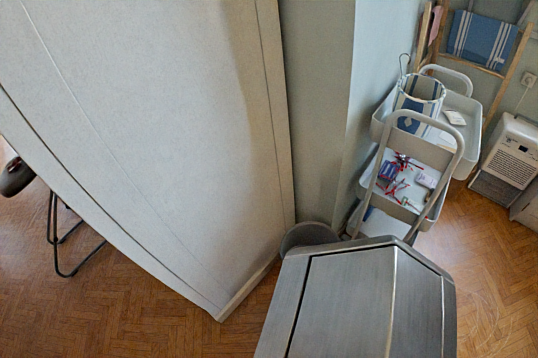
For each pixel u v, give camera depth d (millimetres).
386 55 601
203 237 621
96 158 312
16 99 188
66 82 232
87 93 262
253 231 829
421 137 599
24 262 1260
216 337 926
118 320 991
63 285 1131
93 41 234
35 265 1238
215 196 587
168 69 344
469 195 1214
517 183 967
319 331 323
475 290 864
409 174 908
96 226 358
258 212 796
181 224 533
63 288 1117
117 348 895
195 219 565
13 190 756
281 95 603
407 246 351
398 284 297
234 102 494
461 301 851
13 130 200
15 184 758
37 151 236
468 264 955
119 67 281
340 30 411
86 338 922
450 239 1063
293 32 483
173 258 555
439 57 1157
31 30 167
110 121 309
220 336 928
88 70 249
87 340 915
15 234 1459
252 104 540
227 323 965
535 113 898
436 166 559
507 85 905
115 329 959
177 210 505
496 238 1001
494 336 706
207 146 493
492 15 785
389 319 264
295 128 710
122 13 243
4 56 157
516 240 961
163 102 367
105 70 267
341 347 282
